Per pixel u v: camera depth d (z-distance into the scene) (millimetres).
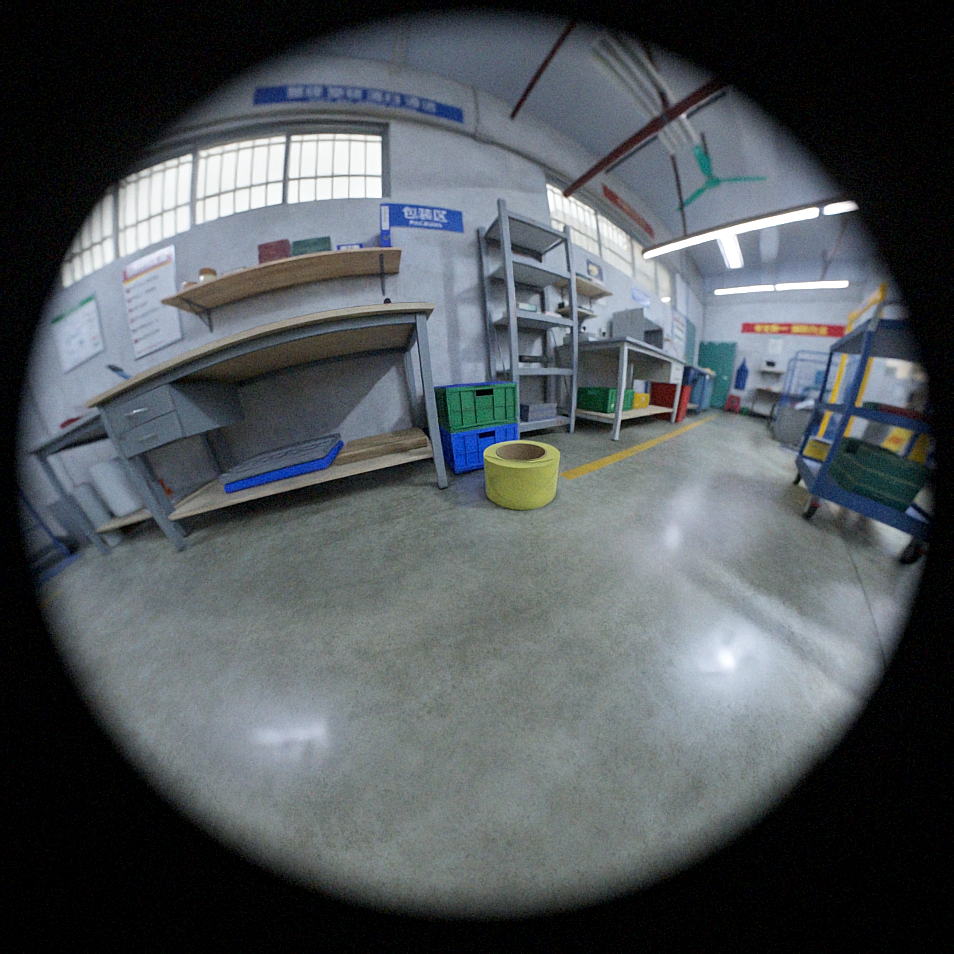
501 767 131
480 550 576
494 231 1001
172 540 414
